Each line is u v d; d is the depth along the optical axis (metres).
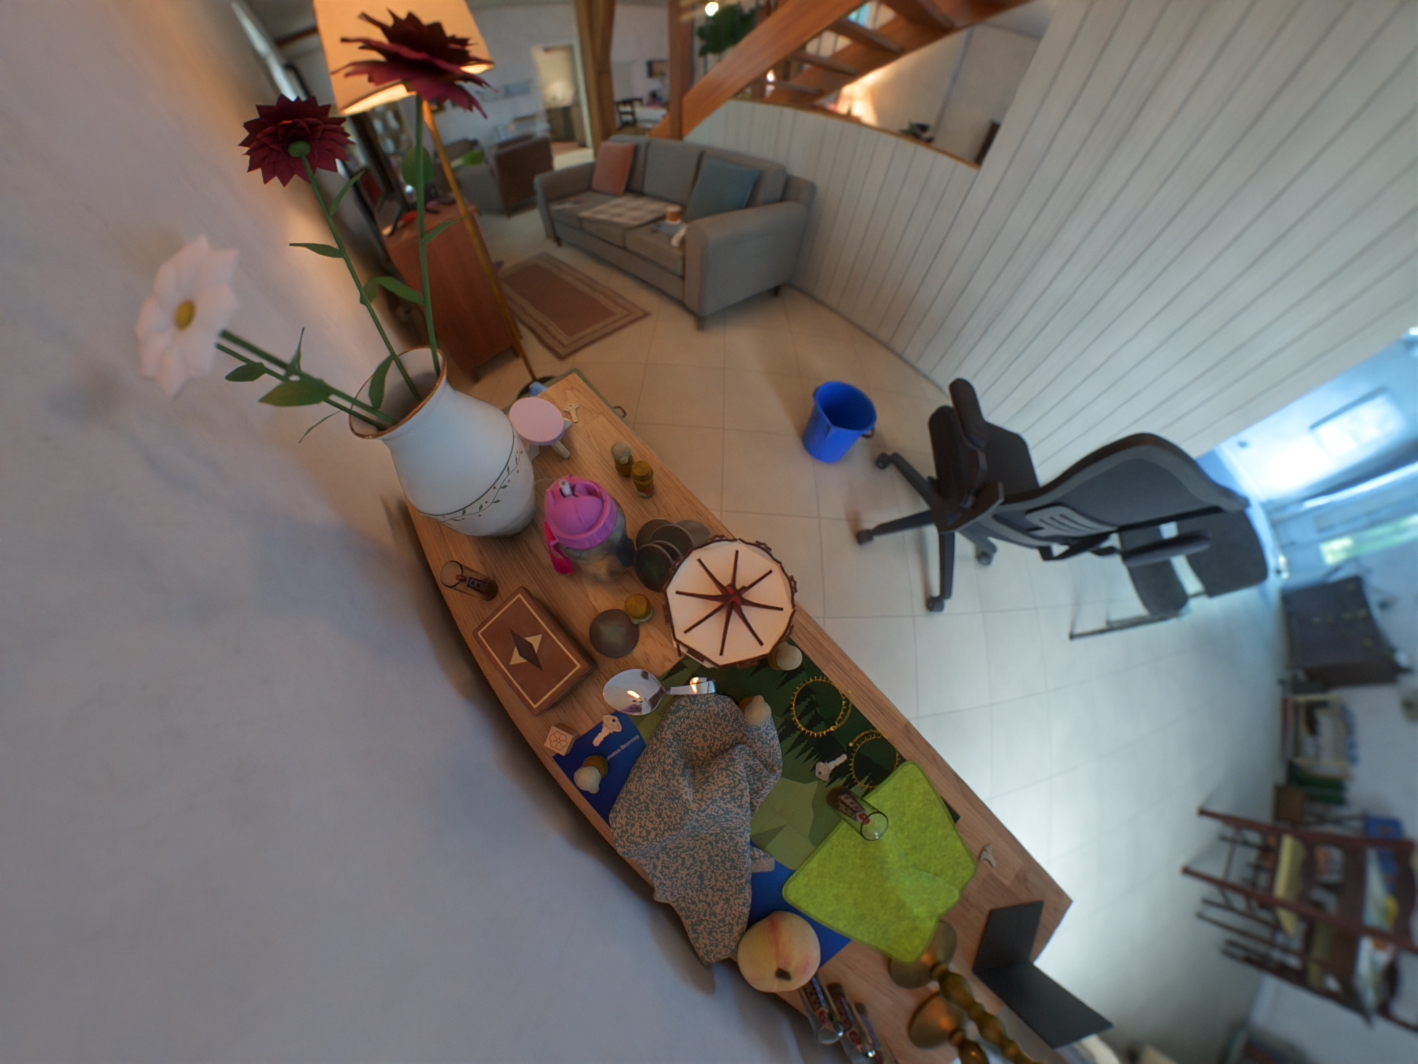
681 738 0.309
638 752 0.312
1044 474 1.351
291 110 0.075
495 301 1.357
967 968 0.151
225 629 0.099
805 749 0.310
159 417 0.093
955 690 0.999
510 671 0.296
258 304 0.241
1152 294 0.547
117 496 0.059
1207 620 0.935
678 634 0.267
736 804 0.253
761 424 1.514
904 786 0.279
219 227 0.175
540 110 3.673
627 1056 0.070
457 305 1.238
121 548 0.056
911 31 0.770
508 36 2.402
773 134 1.324
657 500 0.441
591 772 0.259
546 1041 0.061
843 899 0.222
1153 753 0.695
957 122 2.411
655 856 0.248
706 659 0.248
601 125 1.860
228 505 0.136
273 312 0.274
